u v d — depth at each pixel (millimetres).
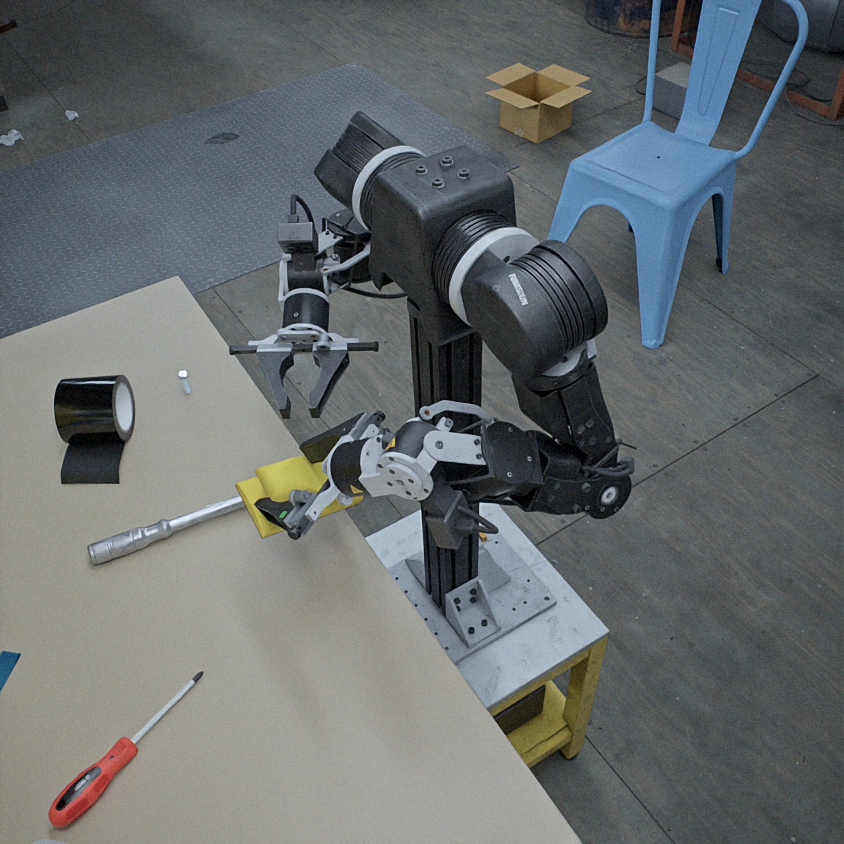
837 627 1818
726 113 3460
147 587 1015
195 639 963
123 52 4162
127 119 3649
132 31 4347
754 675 1749
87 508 1105
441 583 1277
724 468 2141
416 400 1052
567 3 4365
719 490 2093
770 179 3092
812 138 3288
